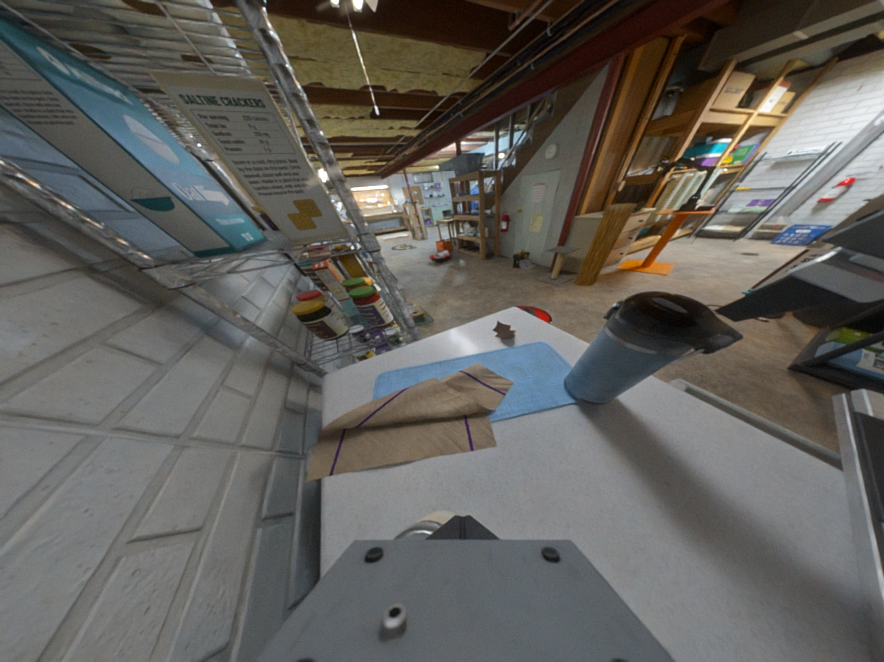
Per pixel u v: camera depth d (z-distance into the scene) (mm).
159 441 225
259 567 242
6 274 192
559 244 2399
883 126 2063
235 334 416
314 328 526
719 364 1201
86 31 242
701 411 307
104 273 265
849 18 1211
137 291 289
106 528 166
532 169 2348
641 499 230
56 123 212
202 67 321
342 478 276
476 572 61
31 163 263
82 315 223
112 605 151
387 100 2077
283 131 277
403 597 53
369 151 3818
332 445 315
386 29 1181
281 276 822
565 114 1824
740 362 1199
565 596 53
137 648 150
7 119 262
